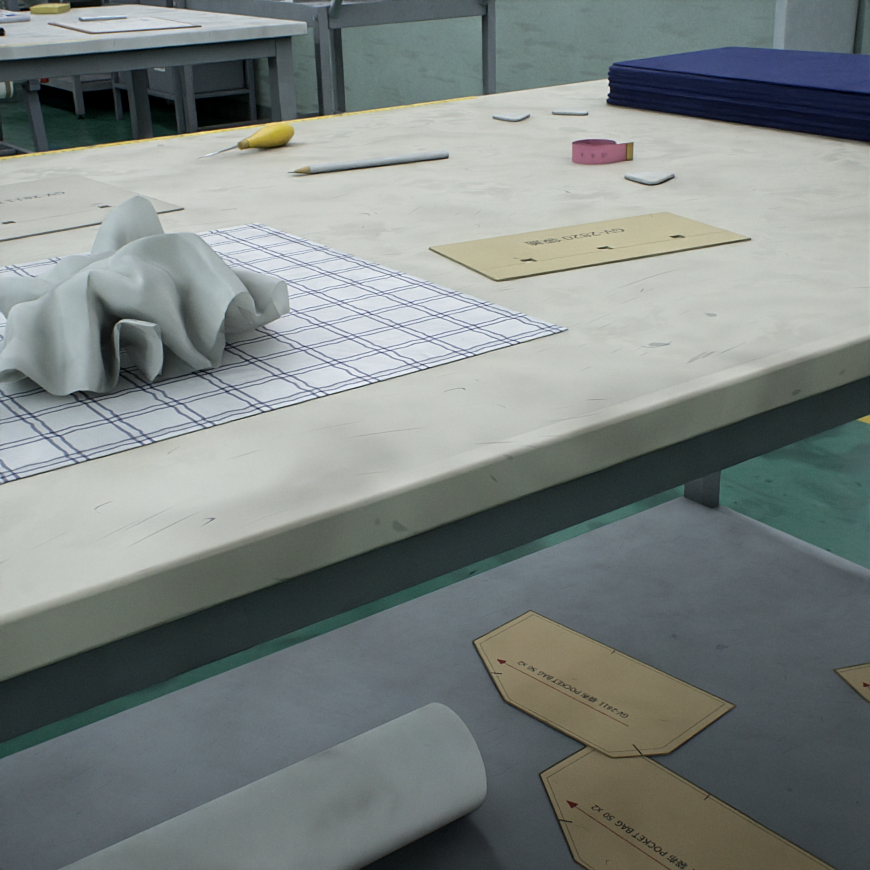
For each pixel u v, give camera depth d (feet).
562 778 4.554
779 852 4.179
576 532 7.780
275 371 2.191
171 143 4.397
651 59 4.971
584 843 4.240
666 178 3.576
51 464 1.846
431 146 4.208
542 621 5.546
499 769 4.616
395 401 2.049
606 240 2.956
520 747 4.732
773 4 13.399
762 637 5.387
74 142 21.630
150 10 10.286
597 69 15.685
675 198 3.372
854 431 9.116
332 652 5.371
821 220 3.095
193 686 5.167
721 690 5.036
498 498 1.858
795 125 4.241
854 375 2.292
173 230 3.197
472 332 2.360
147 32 8.438
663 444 2.040
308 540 1.676
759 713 4.890
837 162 3.747
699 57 4.967
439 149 4.152
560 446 1.903
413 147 4.200
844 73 4.377
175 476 1.801
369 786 4.026
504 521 1.996
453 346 2.288
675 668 5.188
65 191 3.650
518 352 2.256
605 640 5.397
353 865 4.008
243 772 4.644
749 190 3.434
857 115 4.030
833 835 4.253
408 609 5.680
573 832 4.291
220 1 10.654
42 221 3.300
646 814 4.365
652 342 2.285
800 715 4.872
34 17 9.855
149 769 4.678
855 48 12.748
